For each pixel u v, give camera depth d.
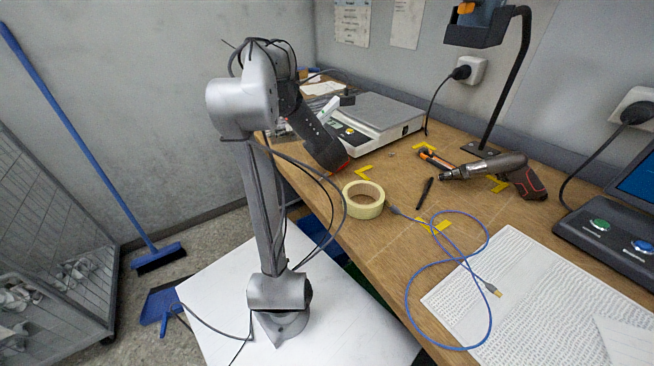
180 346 1.150
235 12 1.221
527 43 0.563
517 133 0.727
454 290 0.418
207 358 0.466
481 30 0.415
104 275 1.288
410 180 0.663
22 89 0.978
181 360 1.105
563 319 0.376
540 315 0.382
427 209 0.575
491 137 0.794
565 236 0.482
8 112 0.991
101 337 1.065
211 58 1.269
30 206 1.189
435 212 0.566
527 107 0.701
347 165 0.730
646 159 0.445
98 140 1.196
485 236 0.507
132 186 1.390
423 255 0.478
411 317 0.390
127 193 1.396
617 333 0.356
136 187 1.405
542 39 0.623
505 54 0.700
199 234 1.685
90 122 1.144
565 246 0.481
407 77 1.022
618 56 0.528
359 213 0.546
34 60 0.956
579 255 0.464
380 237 0.516
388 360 0.452
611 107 0.563
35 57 0.953
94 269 1.303
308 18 1.424
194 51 1.215
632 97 0.503
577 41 0.572
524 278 0.430
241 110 0.273
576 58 0.583
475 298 0.406
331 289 0.563
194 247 1.599
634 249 0.428
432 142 0.817
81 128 1.138
